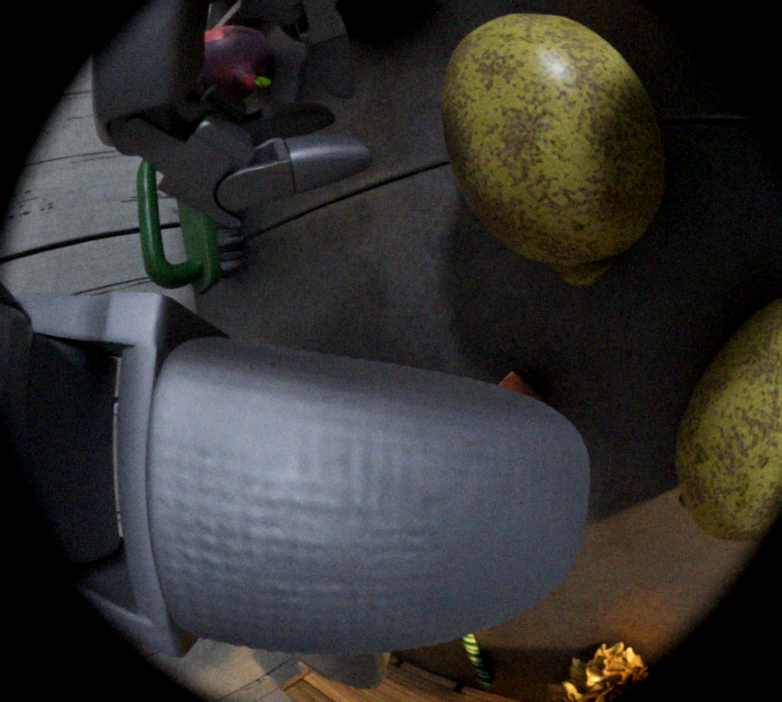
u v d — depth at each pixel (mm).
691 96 95
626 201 85
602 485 157
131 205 314
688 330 123
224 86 206
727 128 89
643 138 77
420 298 201
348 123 204
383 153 195
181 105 124
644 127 76
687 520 129
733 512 66
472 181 104
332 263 234
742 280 103
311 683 272
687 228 115
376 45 179
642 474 144
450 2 145
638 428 143
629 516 150
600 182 82
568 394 162
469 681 255
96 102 66
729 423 73
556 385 165
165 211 349
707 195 106
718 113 90
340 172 130
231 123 114
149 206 241
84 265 274
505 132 87
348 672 182
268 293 284
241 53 194
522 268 164
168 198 350
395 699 249
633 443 145
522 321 170
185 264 263
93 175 269
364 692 262
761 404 63
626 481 149
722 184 100
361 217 213
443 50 158
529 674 207
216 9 239
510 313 172
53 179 227
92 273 283
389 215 201
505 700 225
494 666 229
